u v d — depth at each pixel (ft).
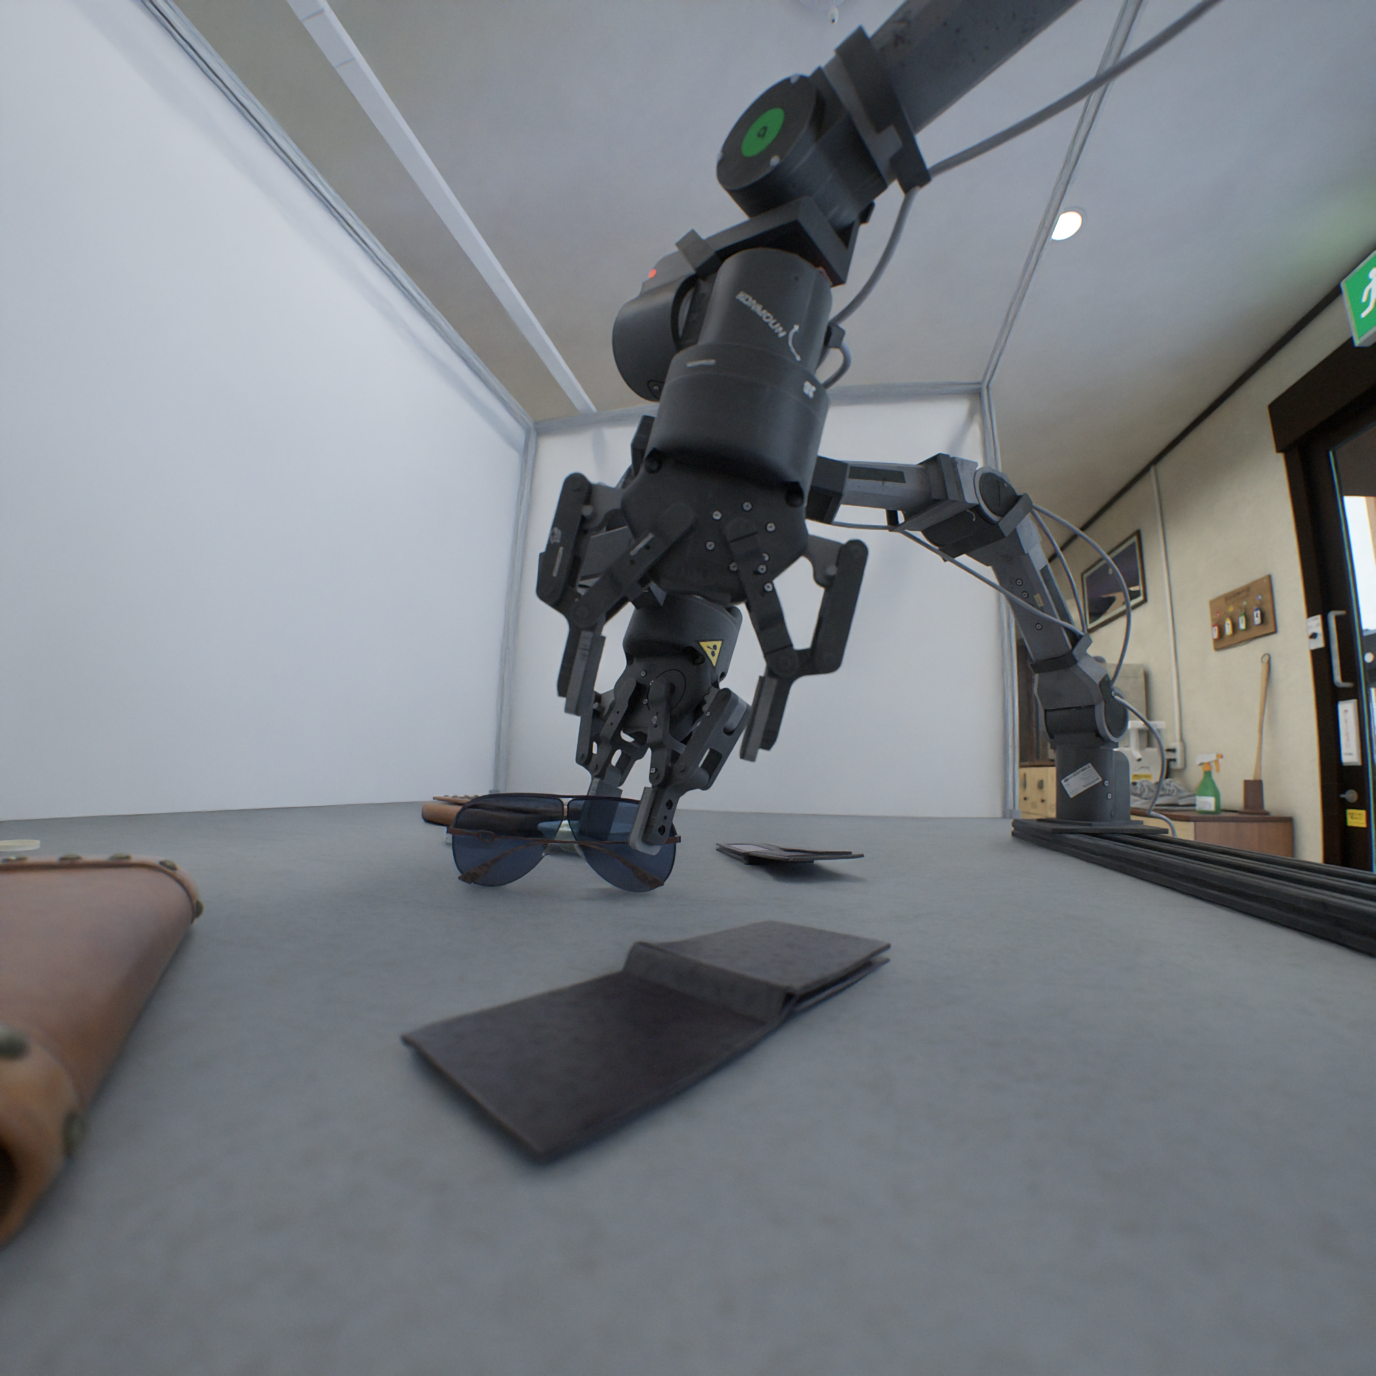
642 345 0.852
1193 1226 0.250
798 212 0.678
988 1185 0.297
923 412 3.679
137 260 1.587
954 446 3.607
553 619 4.155
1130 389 6.435
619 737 1.230
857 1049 0.484
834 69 0.618
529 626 4.197
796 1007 0.546
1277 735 5.661
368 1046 0.439
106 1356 0.170
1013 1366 0.188
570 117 3.770
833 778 3.590
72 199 1.392
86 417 1.504
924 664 3.526
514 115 3.742
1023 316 5.524
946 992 0.615
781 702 0.809
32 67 1.254
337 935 0.721
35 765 1.420
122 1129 0.293
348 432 2.592
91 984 0.331
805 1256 0.251
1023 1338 0.200
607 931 0.863
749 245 0.753
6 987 0.276
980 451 3.563
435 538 3.339
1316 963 0.627
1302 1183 0.271
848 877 1.382
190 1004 0.467
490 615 3.991
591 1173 0.311
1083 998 0.572
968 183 4.130
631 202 4.527
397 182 4.242
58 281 1.389
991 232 4.567
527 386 7.271
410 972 0.620
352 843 1.519
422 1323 0.203
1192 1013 0.512
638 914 0.981
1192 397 6.399
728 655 1.240
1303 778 5.272
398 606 3.049
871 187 0.721
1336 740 4.908
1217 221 4.107
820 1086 0.421
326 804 2.558
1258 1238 0.238
